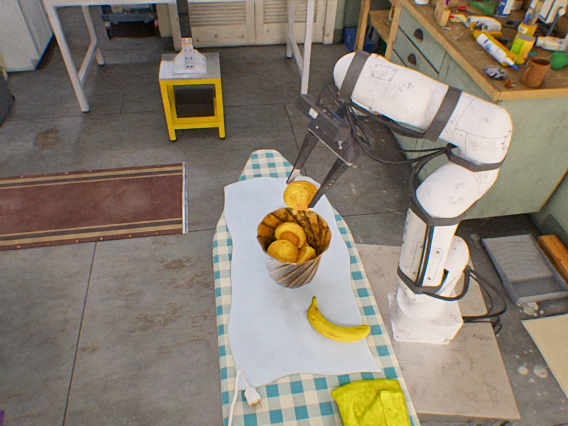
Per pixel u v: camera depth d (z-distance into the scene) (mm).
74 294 1996
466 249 816
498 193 2159
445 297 744
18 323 1882
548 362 1819
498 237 2324
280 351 903
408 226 694
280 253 937
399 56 2622
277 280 978
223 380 858
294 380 861
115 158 2704
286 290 1009
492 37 1883
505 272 2118
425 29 2249
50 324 1884
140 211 2379
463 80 1952
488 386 903
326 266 1063
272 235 1007
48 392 1677
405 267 744
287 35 3595
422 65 2320
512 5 2269
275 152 1381
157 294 2010
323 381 861
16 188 2481
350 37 3789
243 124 3006
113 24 4138
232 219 1166
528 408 1686
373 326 951
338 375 871
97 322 1899
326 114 741
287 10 3713
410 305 945
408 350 956
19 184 2505
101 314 1927
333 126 721
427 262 680
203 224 2330
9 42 3277
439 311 935
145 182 2548
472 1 2349
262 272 1045
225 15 3640
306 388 850
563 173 2125
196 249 2207
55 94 3218
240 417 808
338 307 982
